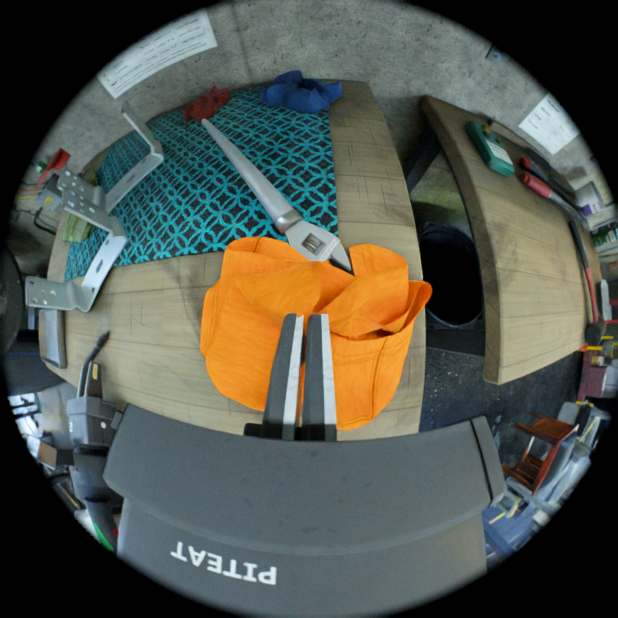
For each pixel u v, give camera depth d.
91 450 0.104
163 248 0.205
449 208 0.737
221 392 0.178
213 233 0.205
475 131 0.202
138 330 0.201
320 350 0.072
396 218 0.209
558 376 0.992
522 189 0.217
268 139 0.216
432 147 0.348
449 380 1.037
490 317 0.222
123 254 0.206
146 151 0.225
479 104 0.206
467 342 0.306
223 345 0.169
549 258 0.204
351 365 0.160
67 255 0.217
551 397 0.976
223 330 0.169
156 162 0.213
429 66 0.162
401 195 0.211
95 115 0.129
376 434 0.189
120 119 0.196
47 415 0.973
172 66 0.133
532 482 0.507
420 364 0.195
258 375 0.172
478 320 0.937
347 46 0.158
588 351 0.822
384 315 0.172
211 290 0.197
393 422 0.190
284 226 0.180
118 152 0.232
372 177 0.214
